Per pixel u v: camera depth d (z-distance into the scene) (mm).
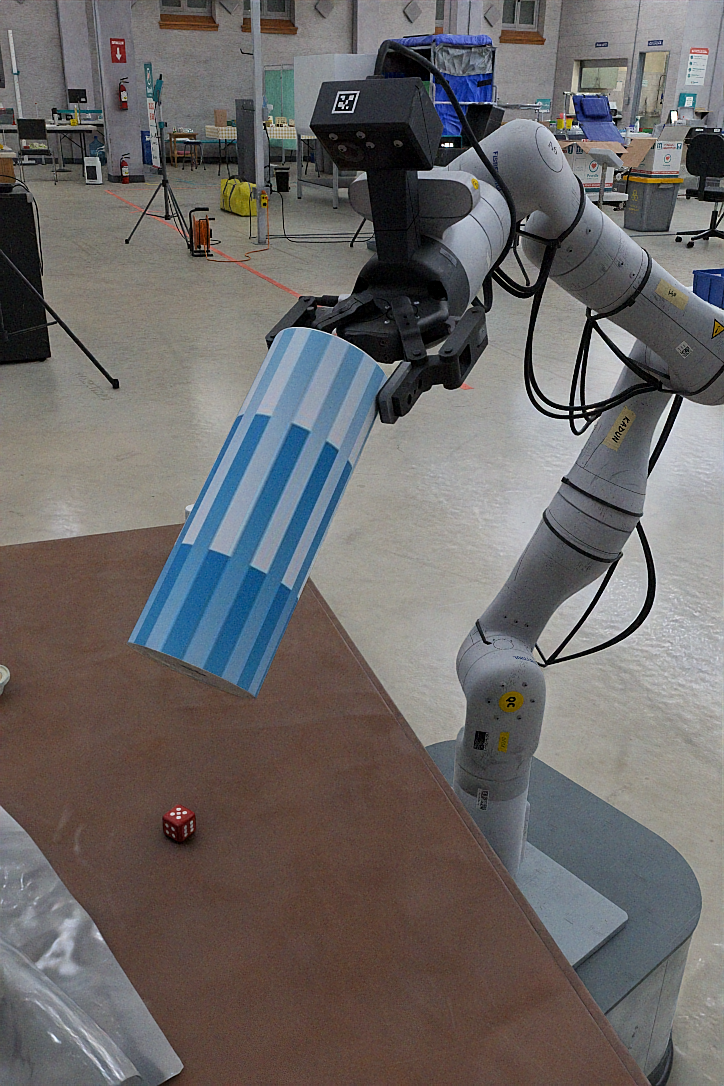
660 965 1113
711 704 2091
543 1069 523
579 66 19699
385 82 553
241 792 726
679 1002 1398
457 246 647
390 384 560
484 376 4525
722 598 2539
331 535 2863
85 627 946
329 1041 536
